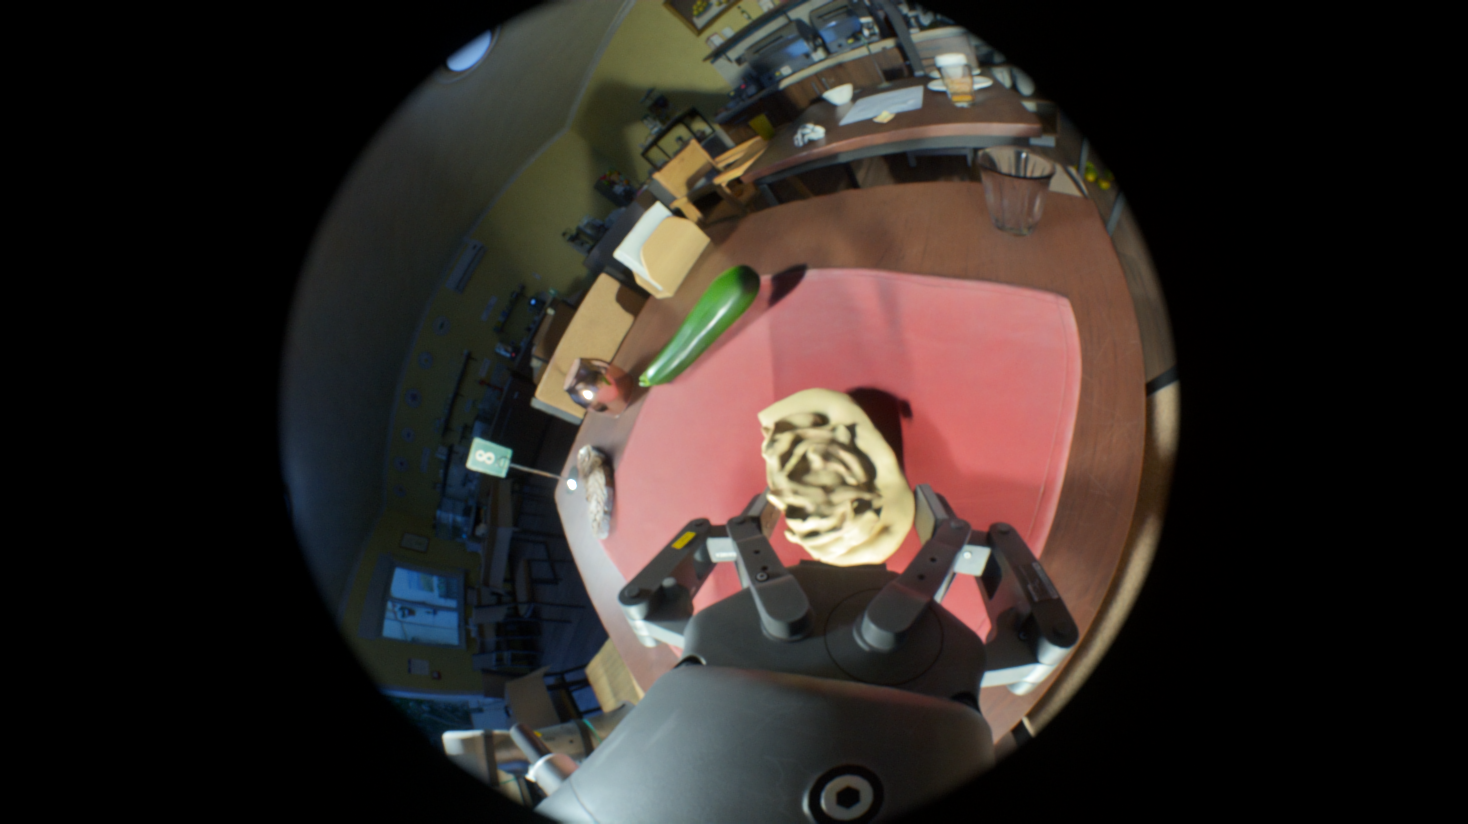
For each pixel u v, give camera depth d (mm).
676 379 326
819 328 218
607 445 388
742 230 384
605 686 399
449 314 2383
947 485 118
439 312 2258
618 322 591
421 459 2446
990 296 125
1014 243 112
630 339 487
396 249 910
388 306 1184
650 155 2809
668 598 74
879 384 168
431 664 831
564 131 2300
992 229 127
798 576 72
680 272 435
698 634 54
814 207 290
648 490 283
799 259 268
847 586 63
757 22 612
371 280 765
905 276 177
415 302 1728
